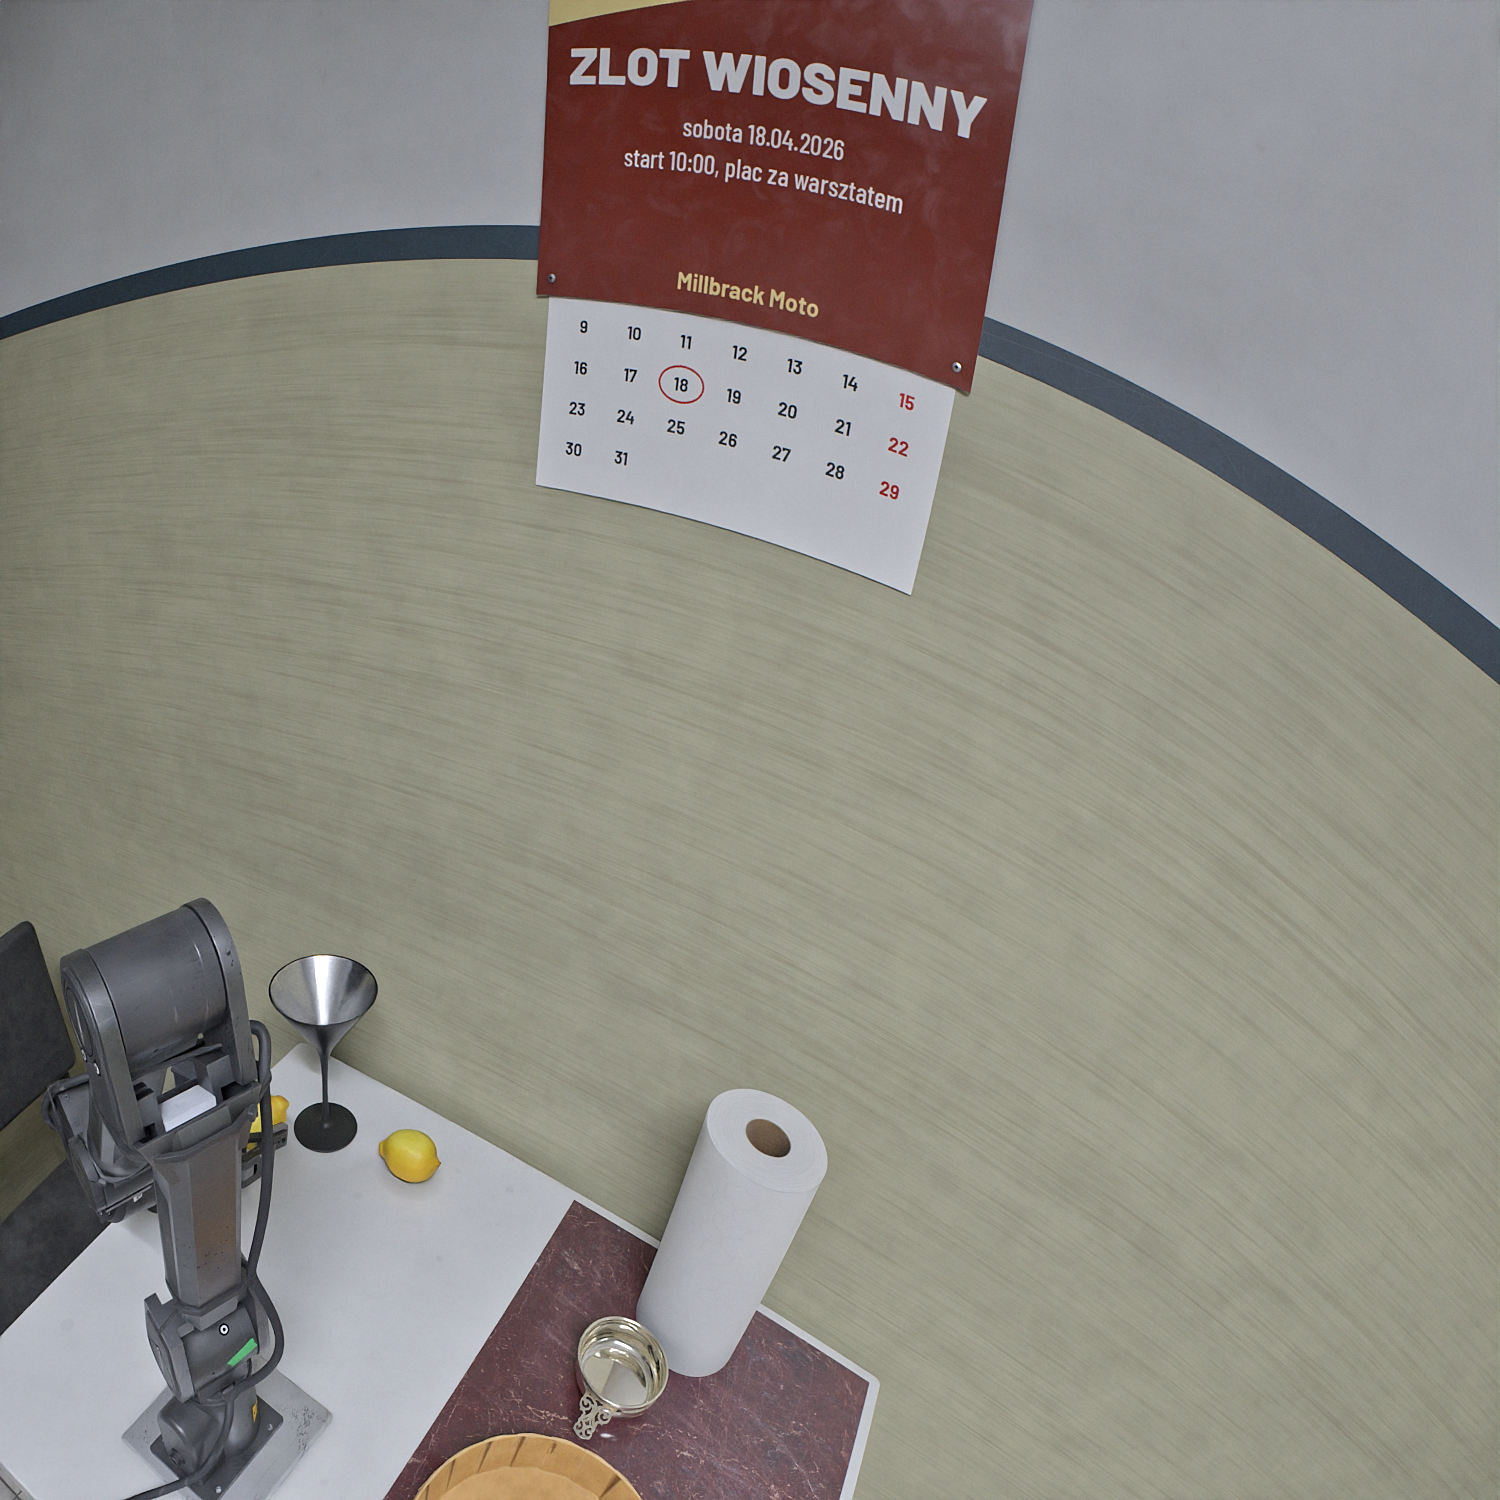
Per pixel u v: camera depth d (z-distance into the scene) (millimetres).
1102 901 417
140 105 398
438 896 818
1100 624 319
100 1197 649
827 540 412
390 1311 819
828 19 169
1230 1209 437
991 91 149
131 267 528
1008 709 397
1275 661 240
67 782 1066
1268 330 132
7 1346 794
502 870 753
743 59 214
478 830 742
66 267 551
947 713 428
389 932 888
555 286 394
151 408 631
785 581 449
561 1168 931
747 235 302
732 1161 610
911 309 275
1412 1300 320
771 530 431
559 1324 808
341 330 497
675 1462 721
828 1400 753
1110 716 348
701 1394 761
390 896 856
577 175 327
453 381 485
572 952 758
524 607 581
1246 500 201
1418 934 232
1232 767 298
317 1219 887
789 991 636
